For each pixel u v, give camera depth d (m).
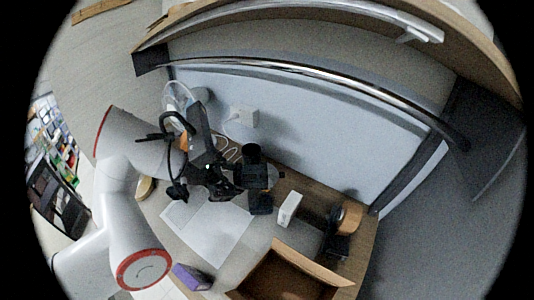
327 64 0.317
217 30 0.397
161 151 0.170
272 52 0.369
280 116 0.499
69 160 1.094
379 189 0.435
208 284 0.266
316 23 0.261
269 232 0.421
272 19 0.301
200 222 0.420
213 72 0.536
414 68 0.199
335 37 0.263
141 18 0.353
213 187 0.263
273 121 0.529
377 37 0.210
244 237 0.404
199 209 0.453
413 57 0.186
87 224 0.721
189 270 0.255
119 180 0.124
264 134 0.595
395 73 0.235
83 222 0.702
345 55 0.279
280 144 0.579
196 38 0.461
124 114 0.125
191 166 0.218
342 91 0.339
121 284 0.055
